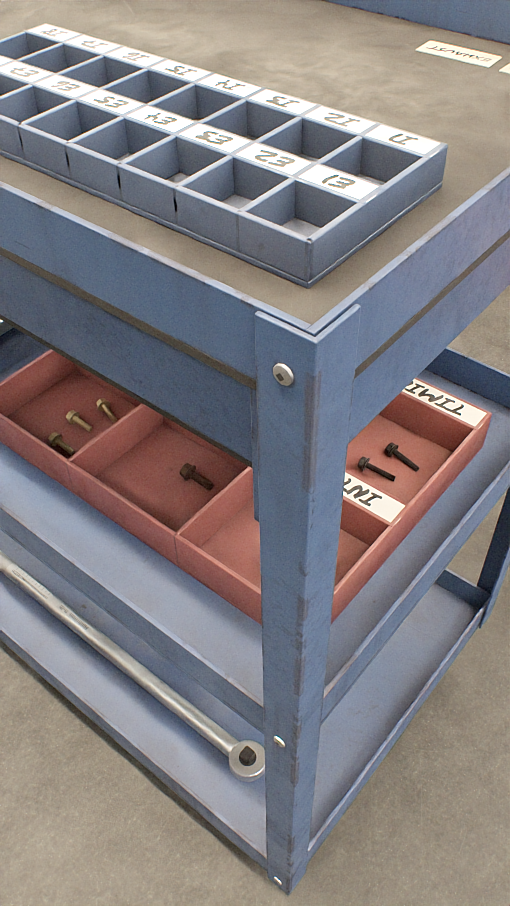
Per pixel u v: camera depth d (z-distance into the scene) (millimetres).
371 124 449
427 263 351
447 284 382
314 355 298
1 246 414
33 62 540
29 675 1143
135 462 770
